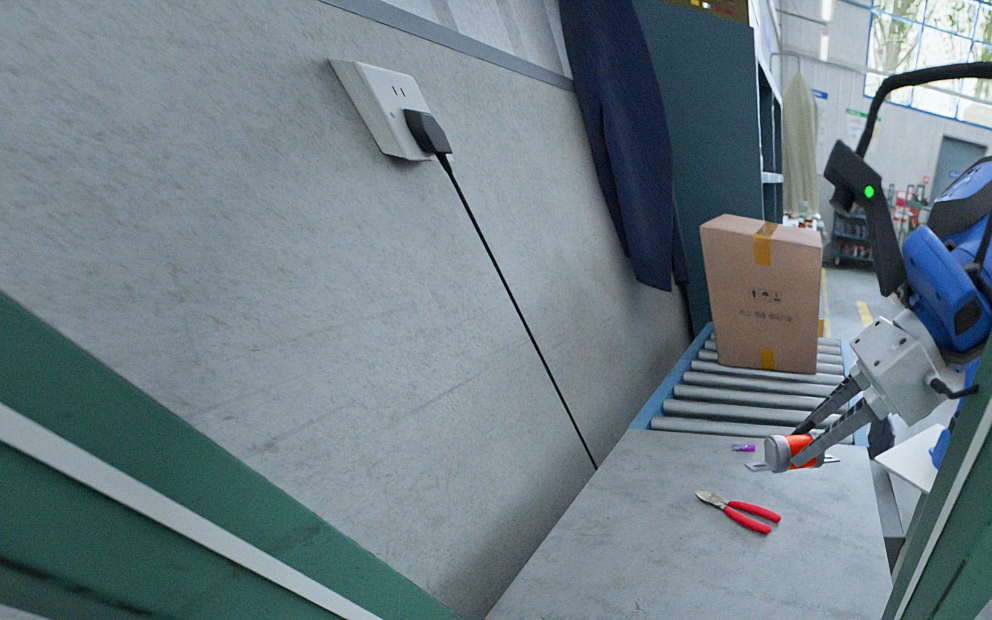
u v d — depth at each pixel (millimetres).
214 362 346
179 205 324
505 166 662
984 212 279
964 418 258
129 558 201
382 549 490
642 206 994
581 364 903
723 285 1028
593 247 935
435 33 533
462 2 589
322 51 414
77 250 280
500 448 673
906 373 268
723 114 1175
